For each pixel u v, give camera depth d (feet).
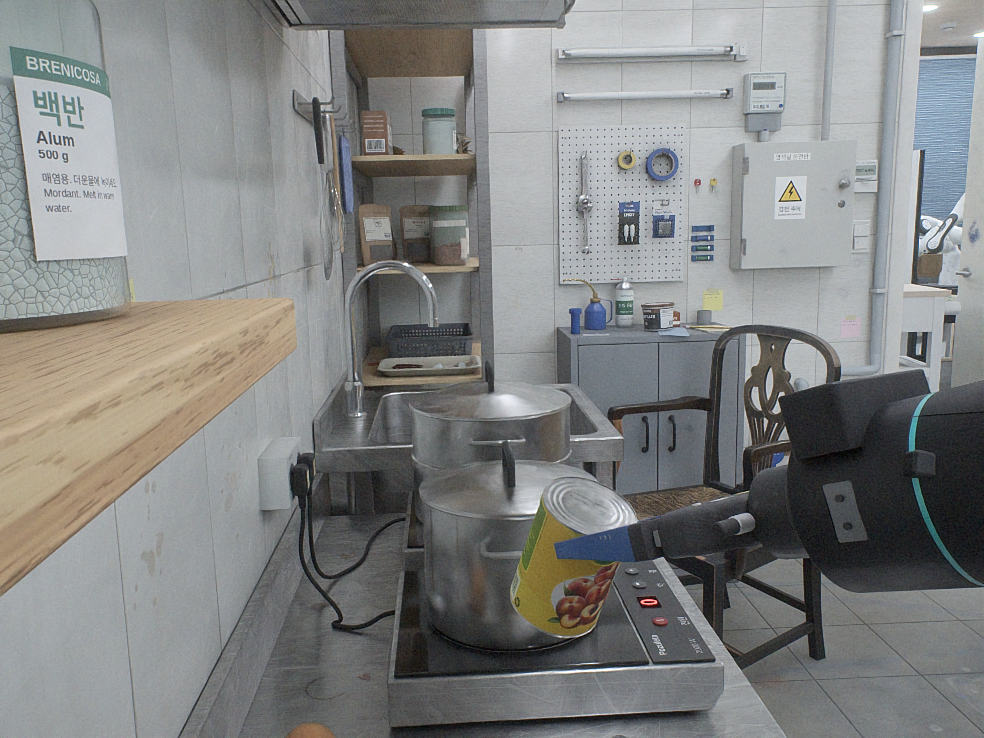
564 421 4.482
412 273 6.208
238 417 3.493
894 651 8.232
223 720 2.894
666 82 9.852
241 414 3.546
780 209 9.784
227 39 3.566
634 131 9.852
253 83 4.033
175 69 2.828
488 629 3.188
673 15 9.731
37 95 0.779
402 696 3.049
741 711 3.171
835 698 7.448
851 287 10.397
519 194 9.966
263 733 3.111
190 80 2.996
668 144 9.900
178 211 2.793
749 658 7.323
